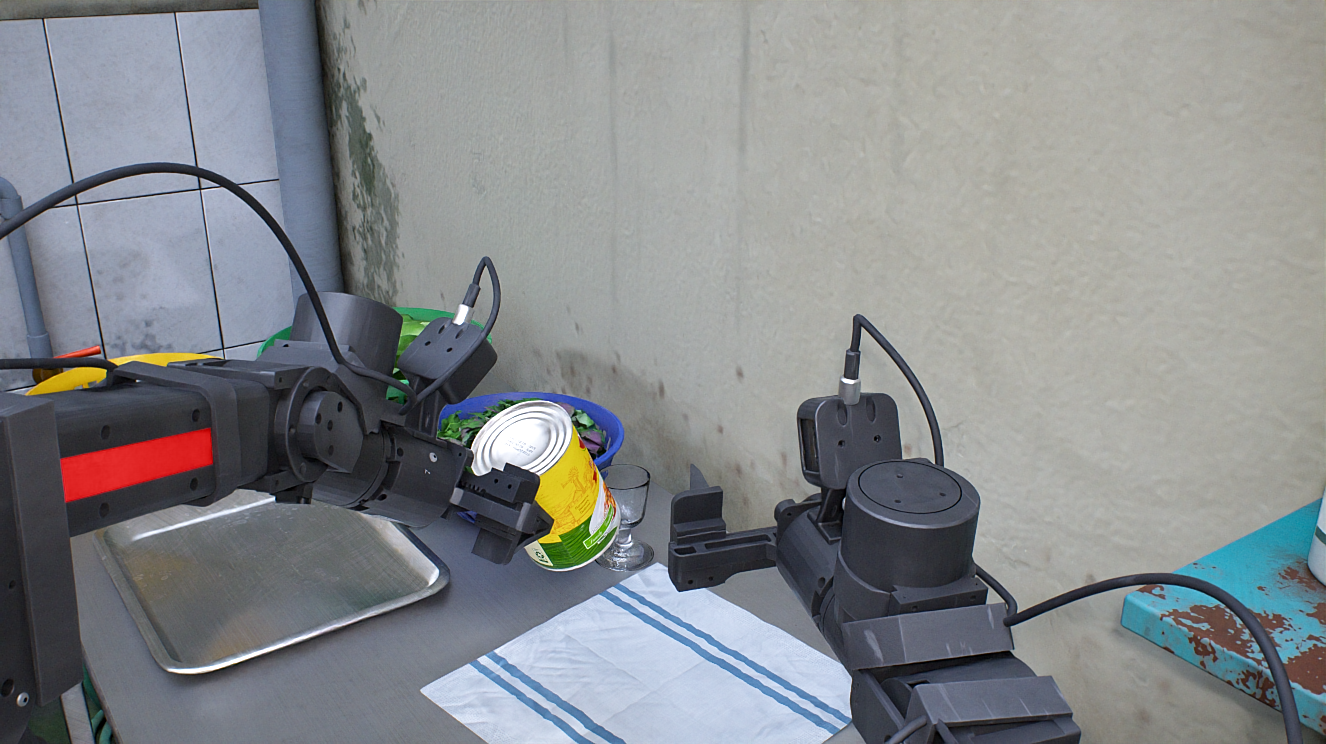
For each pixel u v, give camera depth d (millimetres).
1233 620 604
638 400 1390
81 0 1892
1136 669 878
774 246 1122
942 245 947
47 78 1899
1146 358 815
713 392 1258
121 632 1077
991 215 900
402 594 1136
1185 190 765
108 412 460
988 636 539
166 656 1009
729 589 1147
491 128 1554
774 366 1162
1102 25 789
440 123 1681
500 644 1062
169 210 2069
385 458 692
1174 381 801
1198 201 759
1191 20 738
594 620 1094
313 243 2057
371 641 1065
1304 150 698
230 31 2035
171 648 1050
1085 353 856
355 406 641
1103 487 868
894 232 988
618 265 1363
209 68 2034
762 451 1208
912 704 506
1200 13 732
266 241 2183
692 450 1317
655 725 955
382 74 1816
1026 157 862
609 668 1026
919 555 537
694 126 1187
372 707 979
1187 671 841
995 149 884
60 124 1930
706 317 1240
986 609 543
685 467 1336
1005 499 949
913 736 508
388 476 704
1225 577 642
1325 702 545
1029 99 849
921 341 989
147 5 1948
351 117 1963
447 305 1798
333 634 1075
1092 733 926
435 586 1113
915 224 967
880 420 612
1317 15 676
